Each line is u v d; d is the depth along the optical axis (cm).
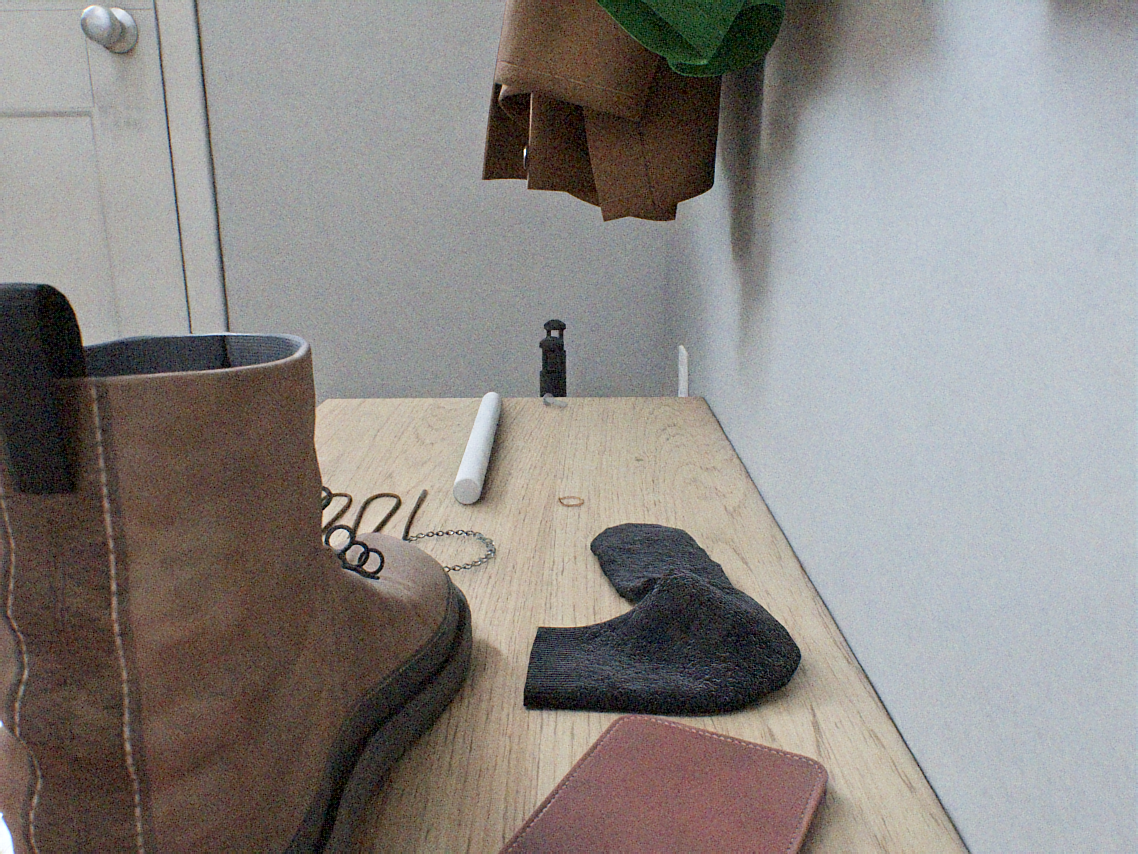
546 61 68.1
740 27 58.6
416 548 47.2
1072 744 26.0
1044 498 27.5
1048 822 27.3
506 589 53.8
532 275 149.3
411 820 34.2
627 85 66.9
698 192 72.5
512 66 69.6
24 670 20.8
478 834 33.4
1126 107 23.2
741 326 79.3
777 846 31.2
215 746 22.0
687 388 119.4
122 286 150.6
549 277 149.3
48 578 20.2
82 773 20.8
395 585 41.0
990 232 31.0
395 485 72.7
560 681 42.1
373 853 32.5
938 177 35.4
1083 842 25.4
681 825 32.2
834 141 49.9
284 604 24.4
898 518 40.2
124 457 19.9
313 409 26.5
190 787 21.8
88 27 134.7
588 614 50.5
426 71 141.8
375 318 151.3
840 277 48.9
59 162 146.1
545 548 59.8
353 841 33.1
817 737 39.1
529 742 38.9
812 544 55.2
